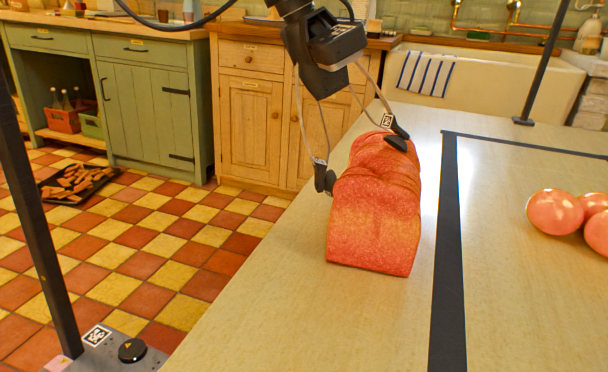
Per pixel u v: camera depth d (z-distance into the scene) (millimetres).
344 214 488
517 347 421
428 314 457
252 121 1995
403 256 495
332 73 468
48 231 842
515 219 675
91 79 2881
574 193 788
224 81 1946
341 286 490
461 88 1579
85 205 1981
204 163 2215
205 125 2158
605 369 403
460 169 862
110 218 1894
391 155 521
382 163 504
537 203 621
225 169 2184
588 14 1774
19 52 2339
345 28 400
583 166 930
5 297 1388
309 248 559
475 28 1945
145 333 1286
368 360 393
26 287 1439
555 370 398
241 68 1885
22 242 1682
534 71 1466
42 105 2566
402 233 480
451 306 471
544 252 589
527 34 1857
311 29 429
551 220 604
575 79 1434
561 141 1097
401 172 489
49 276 872
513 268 548
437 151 957
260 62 1838
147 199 2075
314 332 421
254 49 1820
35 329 1272
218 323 424
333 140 1888
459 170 857
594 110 1473
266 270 509
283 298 465
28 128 2528
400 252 493
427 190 756
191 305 1411
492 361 402
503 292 501
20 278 1479
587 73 1440
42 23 2083
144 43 1958
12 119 716
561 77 1445
